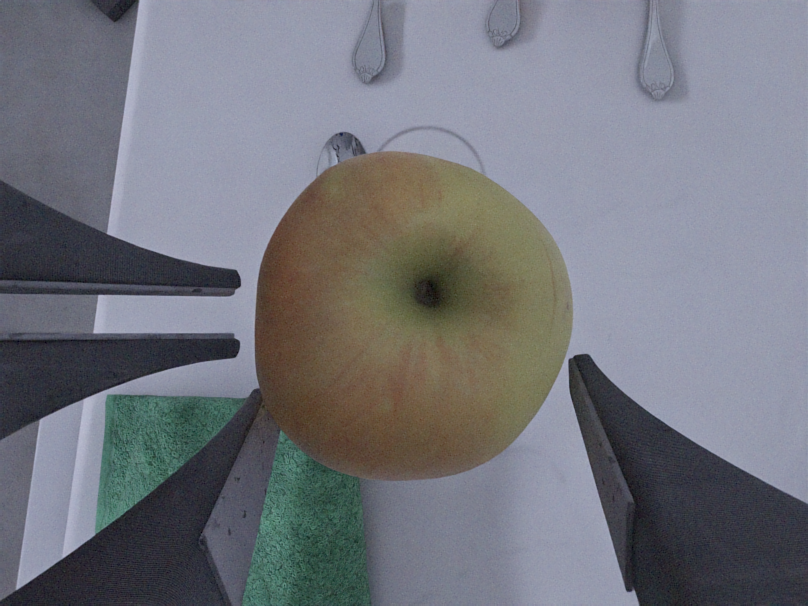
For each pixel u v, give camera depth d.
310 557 0.364
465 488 0.393
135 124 0.423
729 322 0.382
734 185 0.384
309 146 0.411
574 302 0.391
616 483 0.106
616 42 0.394
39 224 0.113
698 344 0.383
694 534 0.091
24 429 1.324
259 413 0.140
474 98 0.401
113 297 0.420
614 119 0.393
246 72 0.417
